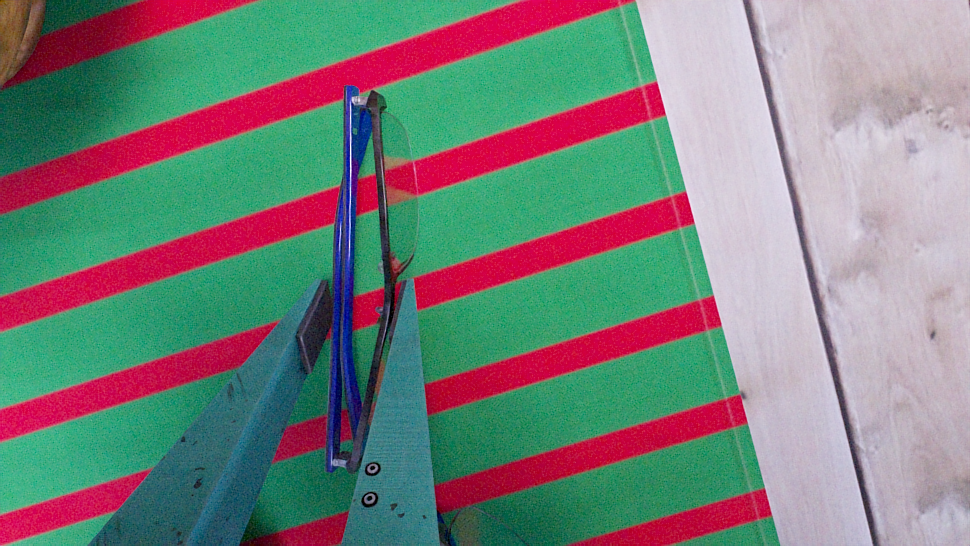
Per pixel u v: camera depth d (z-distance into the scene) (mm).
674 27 195
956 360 212
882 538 223
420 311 210
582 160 201
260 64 197
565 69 197
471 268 207
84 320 211
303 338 164
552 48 196
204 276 208
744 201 204
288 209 204
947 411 215
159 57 197
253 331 211
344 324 186
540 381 213
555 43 195
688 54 196
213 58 197
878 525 222
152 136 201
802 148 201
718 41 196
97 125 200
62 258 207
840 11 194
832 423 216
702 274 207
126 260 207
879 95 198
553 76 197
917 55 196
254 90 198
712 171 202
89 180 203
